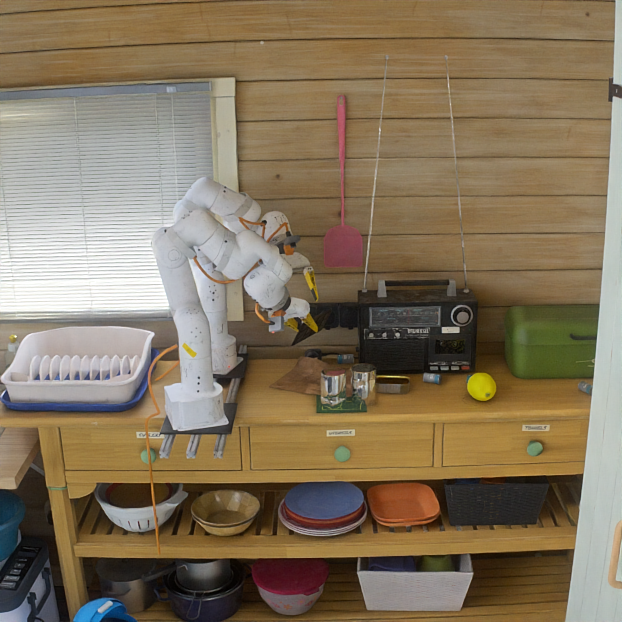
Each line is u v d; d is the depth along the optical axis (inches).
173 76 101.95
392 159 104.88
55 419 93.81
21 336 111.81
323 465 96.15
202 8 99.56
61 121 101.76
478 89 102.25
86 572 122.67
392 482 112.49
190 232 83.99
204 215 84.34
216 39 100.65
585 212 106.64
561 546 99.42
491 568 114.76
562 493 108.35
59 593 122.01
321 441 95.27
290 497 104.67
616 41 59.58
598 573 65.76
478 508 101.10
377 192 106.06
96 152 102.98
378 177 105.51
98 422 93.75
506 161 104.81
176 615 106.19
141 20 99.95
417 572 103.54
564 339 99.31
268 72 101.81
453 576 103.51
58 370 103.89
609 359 63.77
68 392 94.81
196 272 104.11
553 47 100.64
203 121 101.96
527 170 105.12
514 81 101.92
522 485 99.30
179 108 101.38
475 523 102.17
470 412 93.45
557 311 103.10
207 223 84.28
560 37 100.27
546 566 114.72
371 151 104.59
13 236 106.03
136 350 107.49
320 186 105.87
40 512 119.72
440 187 105.83
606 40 100.53
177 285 90.37
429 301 100.76
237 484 112.79
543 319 100.66
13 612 95.54
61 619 116.37
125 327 107.10
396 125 103.63
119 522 100.57
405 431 94.88
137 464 96.25
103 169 103.69
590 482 68.41
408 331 101.74
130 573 105.94
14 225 105.66
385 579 104.42
